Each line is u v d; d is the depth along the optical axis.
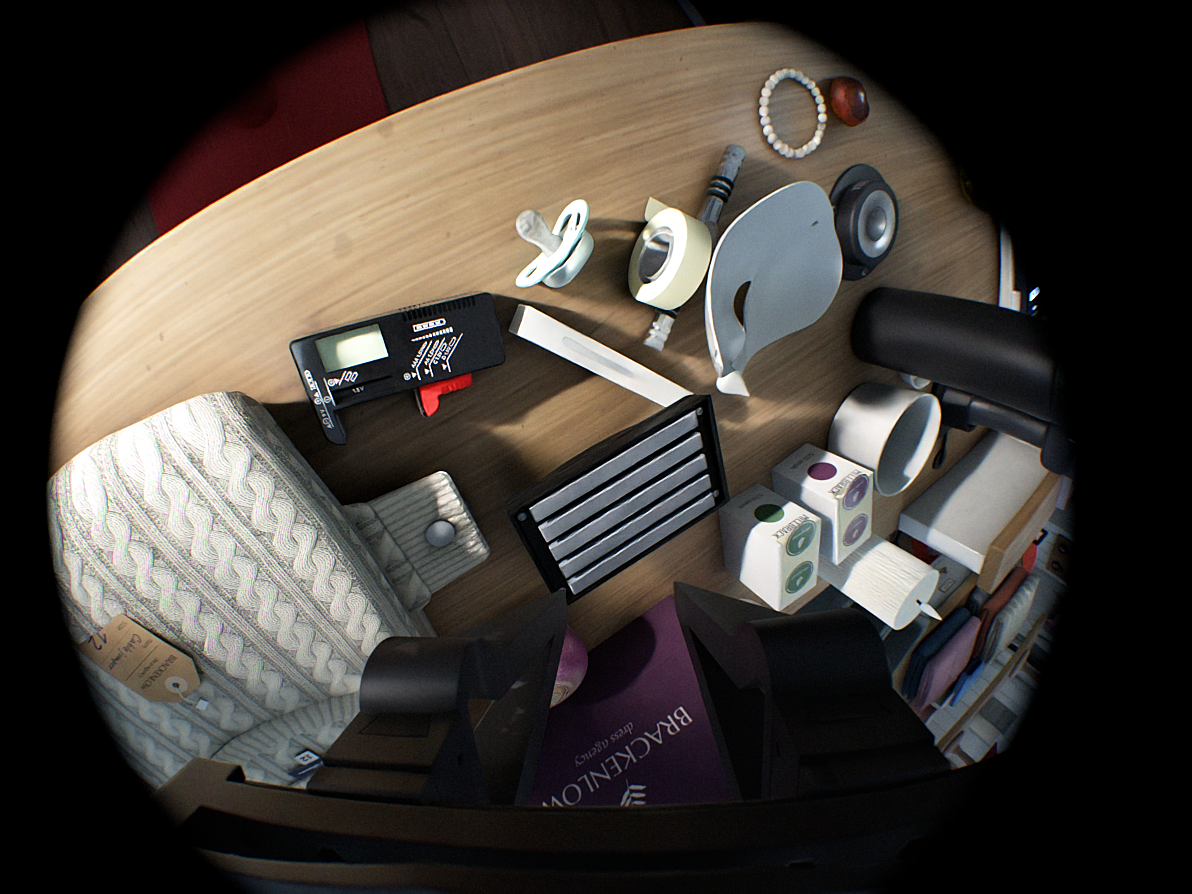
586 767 0.350
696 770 0.318
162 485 0.186
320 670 0.260
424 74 0.852
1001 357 0.280
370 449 0.268
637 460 0.281
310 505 0.221
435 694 0.075
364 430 0.262
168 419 0.183
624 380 0.300
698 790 0.306
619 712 0.376
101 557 0.181
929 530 0.556
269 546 0.218
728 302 0.296
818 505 0.391
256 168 0.799
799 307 0.347
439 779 0.064
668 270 0.248
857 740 0.055
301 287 0.218
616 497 0.287
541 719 0.114
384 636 0.269
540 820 0.053
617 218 0.269
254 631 0.231
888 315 0.359
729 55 0.247
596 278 0.280
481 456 0.300
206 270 0.196
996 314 0.286
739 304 0.333
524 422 0.302
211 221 0.188
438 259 0.239
